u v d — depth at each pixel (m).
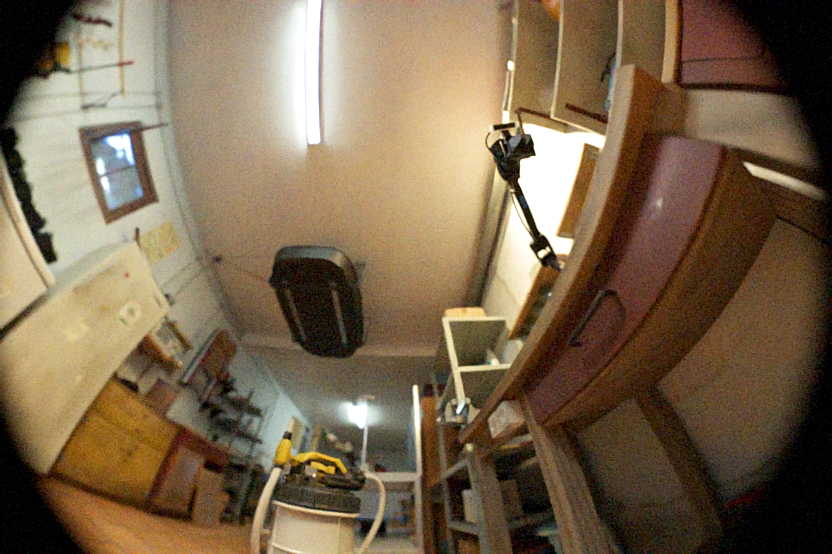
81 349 0.429
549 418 0.378
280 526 0.318
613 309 0.259
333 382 3.519
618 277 0.253
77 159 0.476
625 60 0.308
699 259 0.150
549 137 1.082
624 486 0.411
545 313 0.393
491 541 0.431
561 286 0.349
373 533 0.501
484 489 0.598
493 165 1.684
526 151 0.549
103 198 0.778
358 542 1.036
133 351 1.050
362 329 2.098
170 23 0.670
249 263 2.157
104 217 0.814
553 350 0.397
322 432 2.269
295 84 1.276
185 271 1.741
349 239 2.050
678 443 0.258
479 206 1.889
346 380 3.466
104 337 0.586
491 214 1.786
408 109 1.447
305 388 3.698
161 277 1.427
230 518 1.209
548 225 1.189
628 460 0.450
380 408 4.127
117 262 0.704
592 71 0.524
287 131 1.481
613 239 0.262
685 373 0.353
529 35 0.656
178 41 0.812
